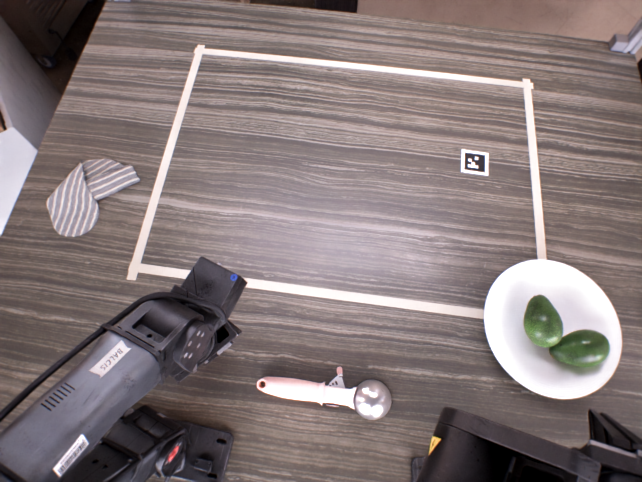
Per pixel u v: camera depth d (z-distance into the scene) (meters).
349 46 0.953
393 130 0.868
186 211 0.792
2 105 0.924
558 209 0.806
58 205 0.785
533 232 0.786
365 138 0.859
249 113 0.879
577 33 1.225
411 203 0.805
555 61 0.948
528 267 0.729
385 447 0.646
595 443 0.467
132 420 0.516
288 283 0.742
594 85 0.924
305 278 0.746
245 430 0.652
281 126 0.868
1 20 1.345
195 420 0.656
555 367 0.682
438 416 0.664
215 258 0.758
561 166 0.842
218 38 0.957
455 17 1.230
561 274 0.726
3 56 1.132
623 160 0.851
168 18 0.980
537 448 0.290
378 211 0.798
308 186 0.816
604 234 0.787
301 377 0.684
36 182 0.811
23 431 0.309
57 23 1.793
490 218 0.796
